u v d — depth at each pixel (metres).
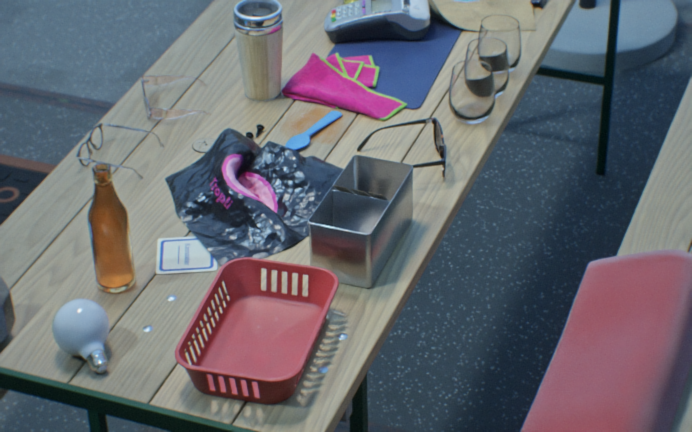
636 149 4.035
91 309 2.126
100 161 3.155
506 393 3.244
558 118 4.175
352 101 2.690
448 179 2.517
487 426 3.160
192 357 2.112
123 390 2.098
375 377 3.296
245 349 2.161
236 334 2.190
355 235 2.226
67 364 2.146
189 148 2.616
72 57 4.526
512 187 3.898
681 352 2.520
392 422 3.177
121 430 3.175
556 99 4.260
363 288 2.277
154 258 2.352
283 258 2.345
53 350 2.173
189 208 2.438
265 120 2.687
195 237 2.392
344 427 3.167
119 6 4.797
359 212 2.329
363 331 2.193
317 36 2.944
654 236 2.891
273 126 2.674
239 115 2.703
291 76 2.816
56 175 3.114
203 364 2.136
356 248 2.239
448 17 2.988
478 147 2.598
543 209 3.813
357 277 2.268
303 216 2.414
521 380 3.278
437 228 2.402
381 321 2.211
